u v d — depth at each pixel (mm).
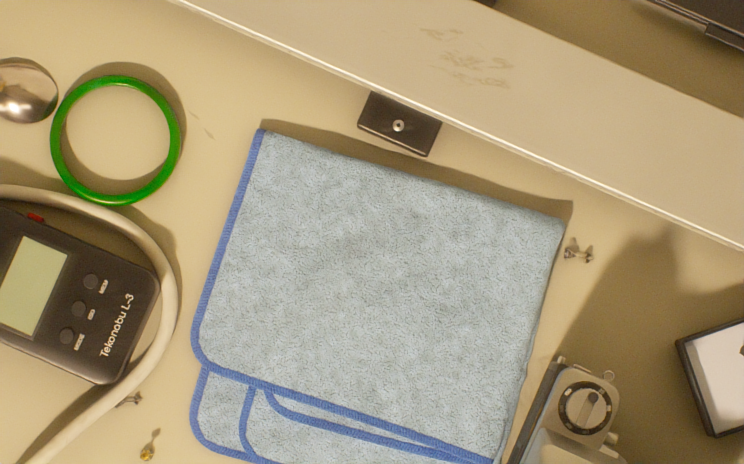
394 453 1041
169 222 1050
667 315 1049
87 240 1049
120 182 1050
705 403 1031
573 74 1024
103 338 1025
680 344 1031
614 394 984
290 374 1038
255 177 1046
